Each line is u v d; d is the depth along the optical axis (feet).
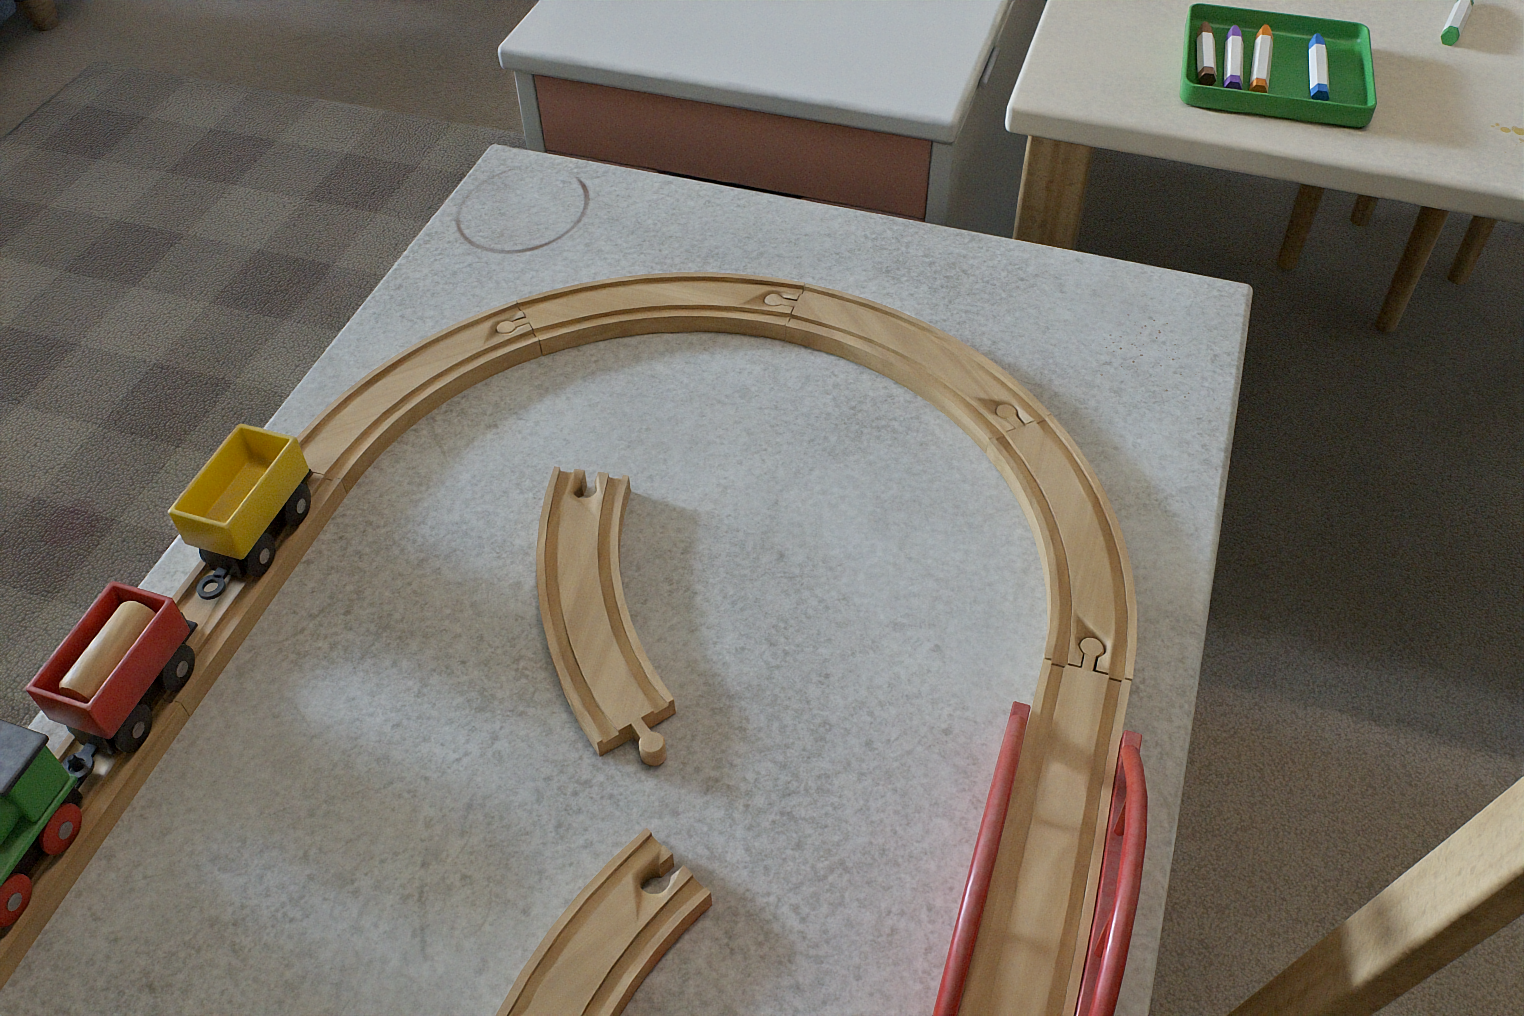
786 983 1.707
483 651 2.057
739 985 1.706
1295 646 3.704
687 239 2.720
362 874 1.815
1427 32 2.845
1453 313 4.614
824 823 1.855
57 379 4.505
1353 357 4.473
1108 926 1.447
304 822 1.868
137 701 1.872
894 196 3.023
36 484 4.185
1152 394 2.402
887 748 1.932
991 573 2.139
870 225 2.740
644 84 2.993
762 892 1.789
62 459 4.255
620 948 1.700
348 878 1.812
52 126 5.543
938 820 1.855
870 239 2.710
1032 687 1.996
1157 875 1.794
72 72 5.844
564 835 1.850
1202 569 2.137
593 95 3.085
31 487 4.177
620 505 2.196
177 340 4.624
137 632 1.873
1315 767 3.452
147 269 4.889
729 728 1.959
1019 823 1.764
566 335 2.486
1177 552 2.161
